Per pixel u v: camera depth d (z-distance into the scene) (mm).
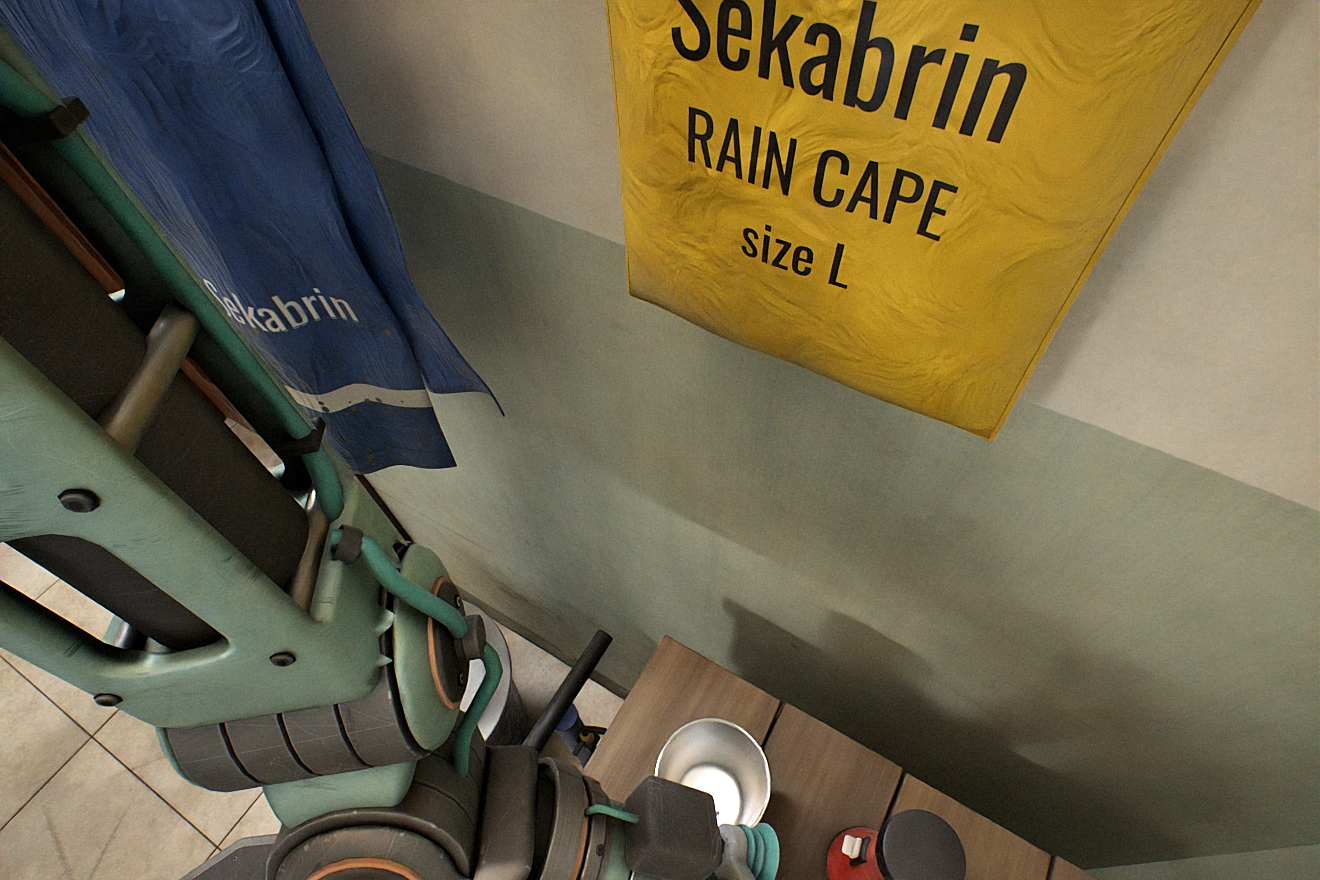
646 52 223
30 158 136
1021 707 555
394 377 491
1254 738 426
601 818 284
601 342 478
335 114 326
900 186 210
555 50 316
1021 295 222
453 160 414
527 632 1471
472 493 914
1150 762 513
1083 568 391
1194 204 228
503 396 631
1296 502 290
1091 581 396
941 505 416
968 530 420
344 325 460
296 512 191
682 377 458
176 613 167
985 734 630
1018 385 267
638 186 270
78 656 161
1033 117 179
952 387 263
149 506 133
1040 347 250
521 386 596
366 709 203
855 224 228
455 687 230
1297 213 216
